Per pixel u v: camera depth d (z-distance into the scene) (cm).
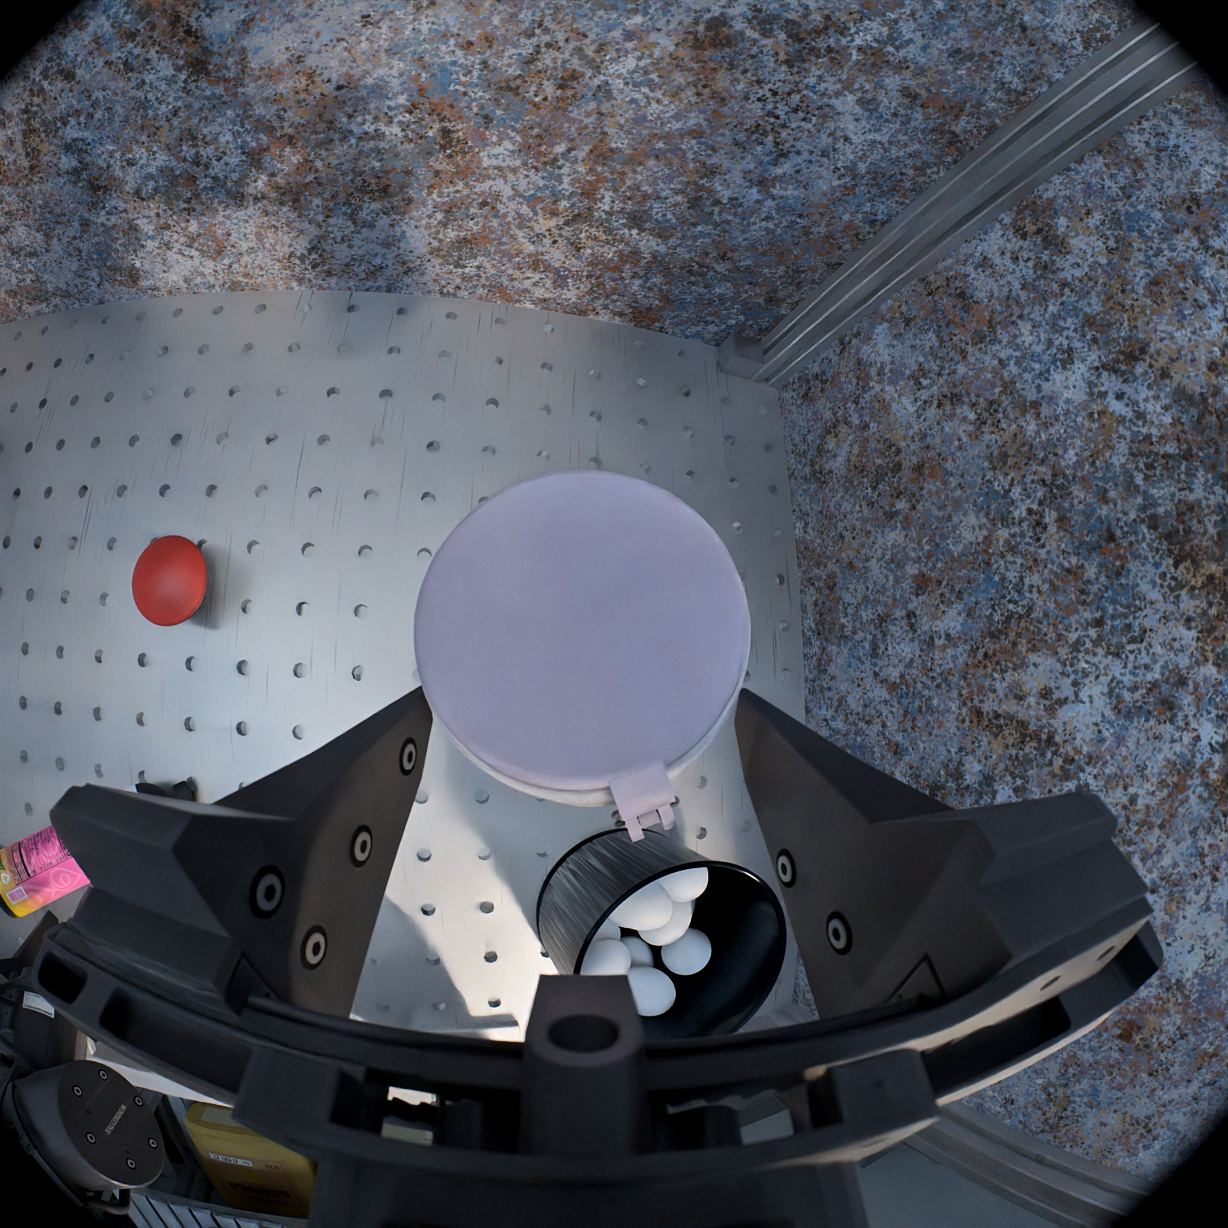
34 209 19.2
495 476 48.0
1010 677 32.1
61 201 20.5
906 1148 86.9
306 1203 56.8
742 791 51.2
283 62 18.8
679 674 10.3
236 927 5.0
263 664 38.9
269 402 41.8
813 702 53.9
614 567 11.1
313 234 36.8
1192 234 13.5
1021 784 29.9
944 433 38.1
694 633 10.6
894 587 44.0
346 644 41.6
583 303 51.6
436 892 40.5
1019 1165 15.2
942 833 5.5
